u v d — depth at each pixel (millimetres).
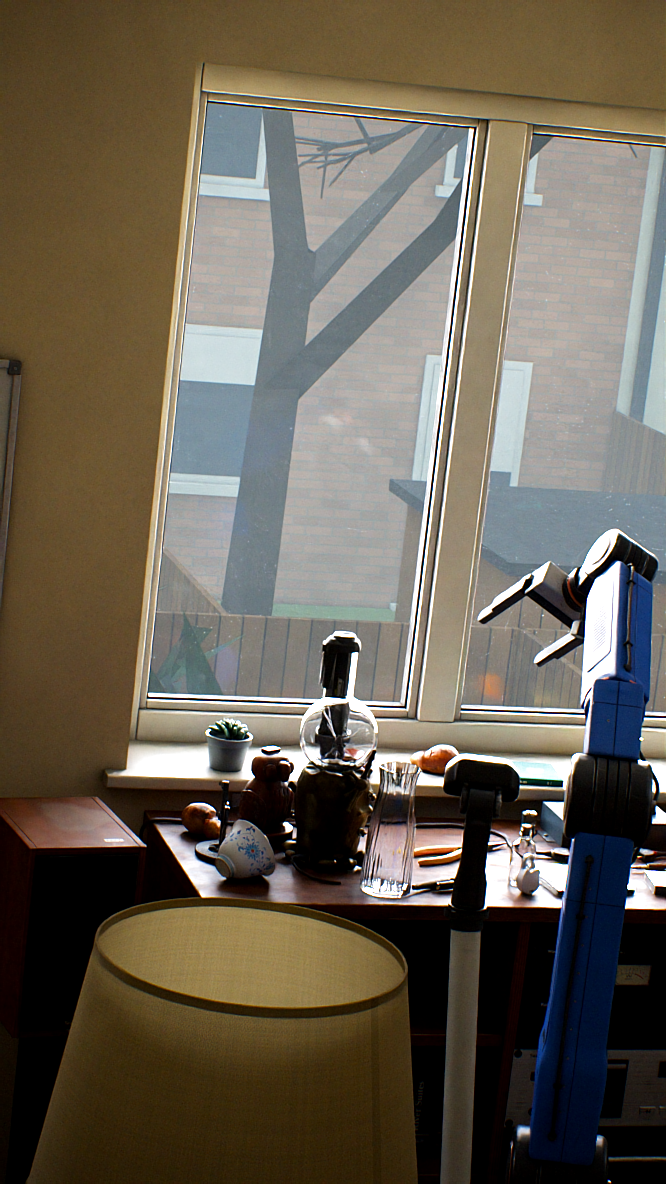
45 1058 4532
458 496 5015
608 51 4712
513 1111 4589
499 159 4894
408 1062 2356
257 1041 2240
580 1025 3978
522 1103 4590
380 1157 2305
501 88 4678
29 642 4682
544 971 4546
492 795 3669
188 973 2508
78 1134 2303
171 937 2485
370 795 4546
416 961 4834
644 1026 4617
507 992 4535
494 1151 4580
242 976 2519
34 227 4528
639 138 4969
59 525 4650
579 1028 3978
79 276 4565
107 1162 2276
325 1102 2261
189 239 4799
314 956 2497
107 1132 2278
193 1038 2244
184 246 4784
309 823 4537
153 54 4515
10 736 4710
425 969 4800
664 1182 5164
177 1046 2248
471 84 4663
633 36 4718
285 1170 2251
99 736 4751
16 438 4598
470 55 4652
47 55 4471
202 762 4869
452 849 4715
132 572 4701
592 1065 3980
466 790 3678
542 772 5002
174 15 4509
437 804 4942
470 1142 3714
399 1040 2328
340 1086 2268
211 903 2485
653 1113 4654
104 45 4491
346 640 4641
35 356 4576
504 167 4899
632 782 3917
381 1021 2298
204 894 4372
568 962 3962
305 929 2492
